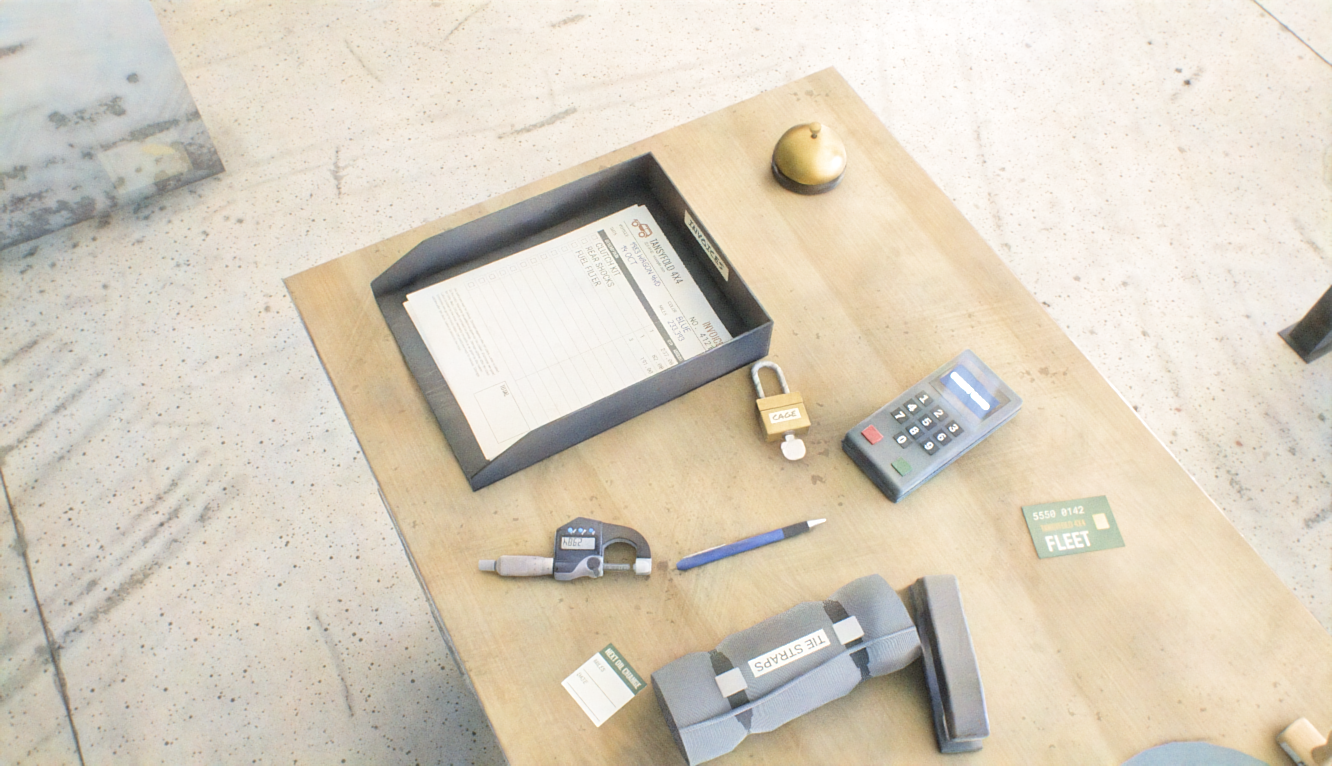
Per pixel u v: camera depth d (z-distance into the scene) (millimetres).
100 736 1858
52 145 2237
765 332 1108
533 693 963
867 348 1160
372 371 1125
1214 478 2182
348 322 1155
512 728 947
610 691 965
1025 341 1171
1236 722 970
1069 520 1065
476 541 1034
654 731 950
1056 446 1107
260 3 2789
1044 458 1100
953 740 922
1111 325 2364
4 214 2302
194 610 1976
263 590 1999
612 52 2741
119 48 2151
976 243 1238
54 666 1918
